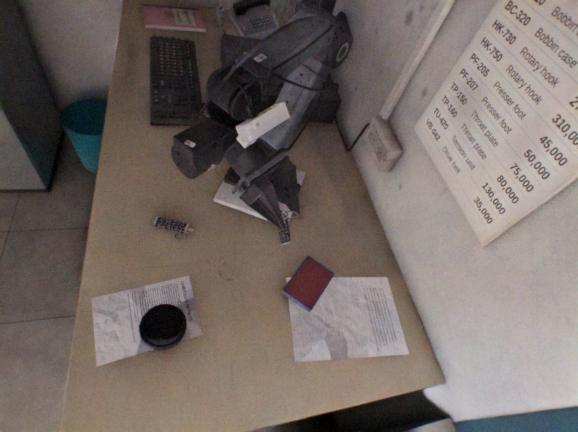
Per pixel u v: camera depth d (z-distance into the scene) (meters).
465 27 0.613
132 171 0.803
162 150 0.863
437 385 0.683
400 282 0.805
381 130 0.828
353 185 0.959
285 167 0.574
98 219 0.711
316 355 0.656
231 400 0.578
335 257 0.801
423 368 0.694
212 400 0.571
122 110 0.911
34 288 1.282
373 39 0.906
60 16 1.315
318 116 1.056
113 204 0.740
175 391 0.565
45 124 1.470
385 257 0.837
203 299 0.667
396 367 0.682
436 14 0.655
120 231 0.707
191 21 1.239
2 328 1.182
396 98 0.801
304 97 0.665
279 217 0.579
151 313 0.586
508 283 0.551
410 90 0.768
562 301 0.471
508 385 0.557
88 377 0.547
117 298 0.628
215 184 0.841
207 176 0.850
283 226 0.593
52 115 1.553
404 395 0.834
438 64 0.681
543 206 0.491
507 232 0.549
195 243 0.734
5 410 1.057
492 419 0.586
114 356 0.573
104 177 0.774
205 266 0.708
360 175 0.991
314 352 0.659
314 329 0.686
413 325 0.746
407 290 0.796
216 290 0.684
